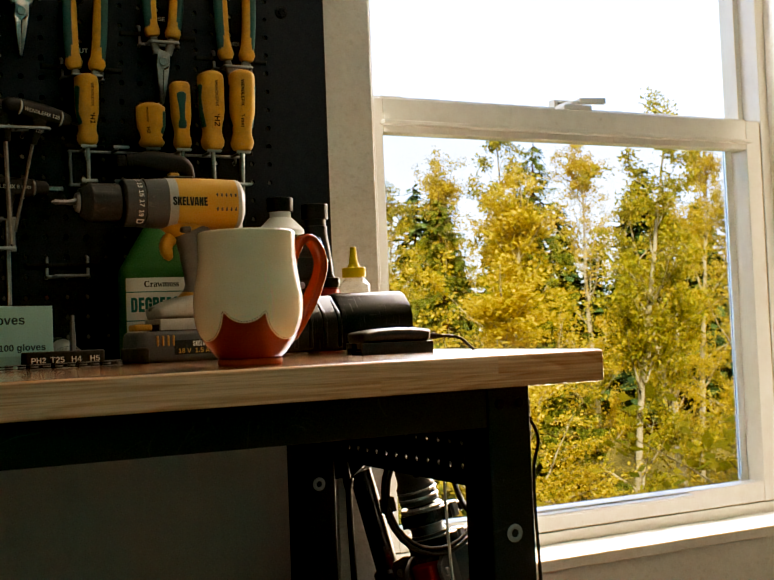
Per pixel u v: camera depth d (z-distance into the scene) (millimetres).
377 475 1656
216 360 1243
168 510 1530
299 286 1028
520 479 1124
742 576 1967
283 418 1014
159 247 1295
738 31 2224
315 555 1516
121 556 1498
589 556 1813
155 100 1523
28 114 1378
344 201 1656
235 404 920
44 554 1453
